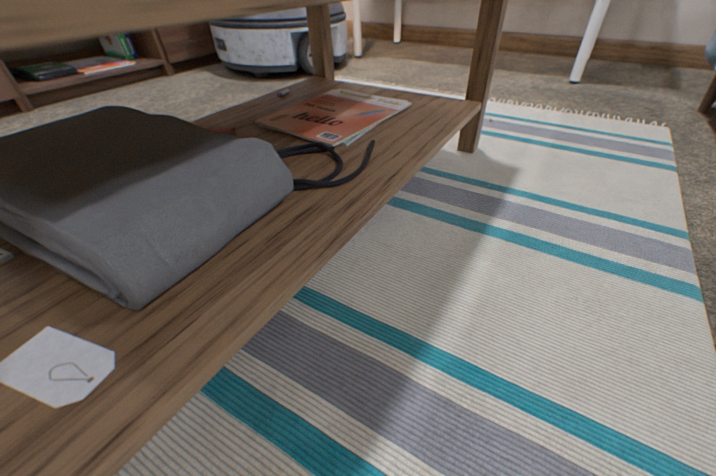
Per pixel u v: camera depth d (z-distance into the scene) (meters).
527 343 0.437
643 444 0.344
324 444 0.347
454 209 0.674
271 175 0.394
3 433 0.236
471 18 1.882
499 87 1.339
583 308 0.480
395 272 0.539
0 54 1.327
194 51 1.559
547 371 0.407
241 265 0.365
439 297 0.498
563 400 0.380
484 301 0.491
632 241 0.593
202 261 0.343
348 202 0.459
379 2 2.076
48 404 0.250
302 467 0.331
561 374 0.403
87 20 0.150
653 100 1.200
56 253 0.336
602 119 1.047
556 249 0.578
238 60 1.405
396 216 0.657
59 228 0.270
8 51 1.342
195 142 0.392
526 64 1.632
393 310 0.480
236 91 1.328
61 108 1.187
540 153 0.866
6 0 0.129
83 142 0.393
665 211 0.662
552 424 0.360
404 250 0.579
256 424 0.363
